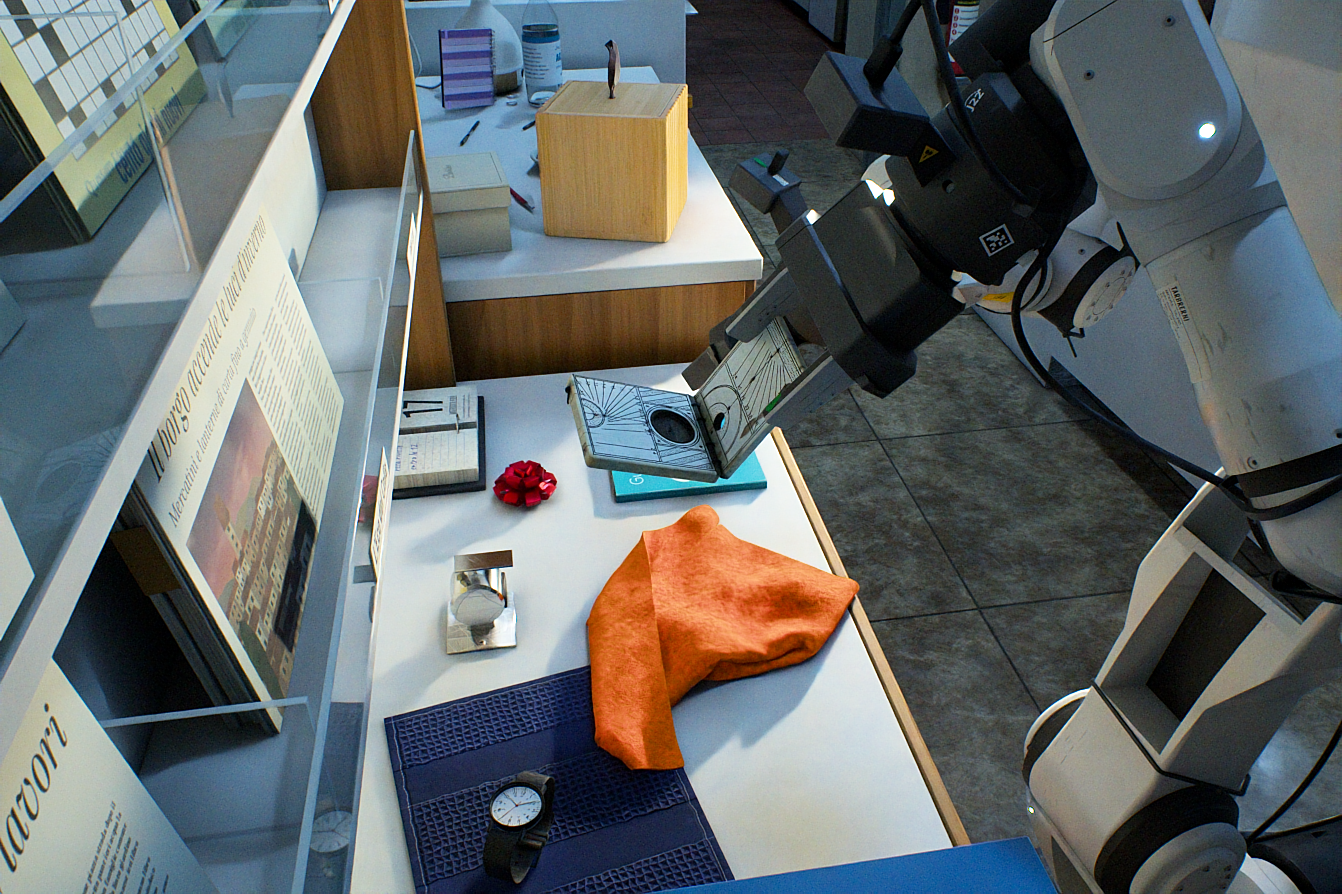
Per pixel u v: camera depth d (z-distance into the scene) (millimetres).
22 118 323
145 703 507
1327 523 464
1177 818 916
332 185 1140
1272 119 673
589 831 764
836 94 477
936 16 453
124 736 479
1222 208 469
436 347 1262
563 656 916
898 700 871
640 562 981
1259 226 475
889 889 553
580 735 838
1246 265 474
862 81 478
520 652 921
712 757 823
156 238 348
